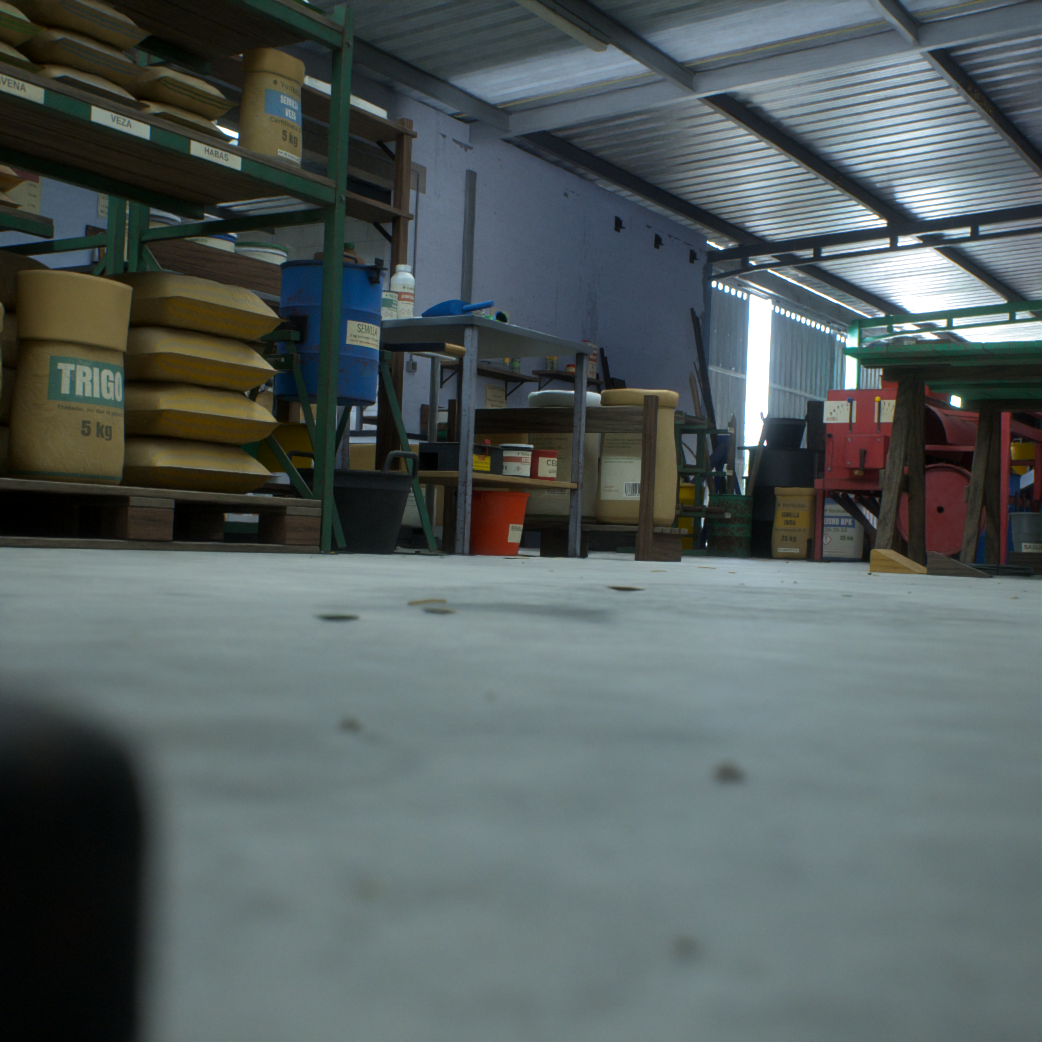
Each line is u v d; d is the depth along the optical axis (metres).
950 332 19.858
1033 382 5.472
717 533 10.606
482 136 10.634
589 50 9.270
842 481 8.571
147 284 3.596
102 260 4.364
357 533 4.212
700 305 14.096
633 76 9.746
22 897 0.119
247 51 3.717
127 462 3.596
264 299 4.867
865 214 13.459
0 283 3.372
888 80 9.864
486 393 10.984
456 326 4.851
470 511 4.802
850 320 17.902
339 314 3.872
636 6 8.580
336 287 3.858
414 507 6.449
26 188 7.372
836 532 10.313
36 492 3.257
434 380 5.936
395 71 9.368
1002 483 8.194
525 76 9.737
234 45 3.977
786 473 11.287
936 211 13.375
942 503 8.132
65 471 3.198
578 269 12.099
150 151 3.531
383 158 9.820
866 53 9.056
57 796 0.124
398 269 5.207
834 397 8.617
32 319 3.189
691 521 10.938
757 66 9.458
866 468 8.410
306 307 4.273
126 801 0.130
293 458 5.460
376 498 4.212
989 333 19.973
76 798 0.125
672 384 13.636
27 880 0.119
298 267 4.291
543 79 9.797
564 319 11.931
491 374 10.812
